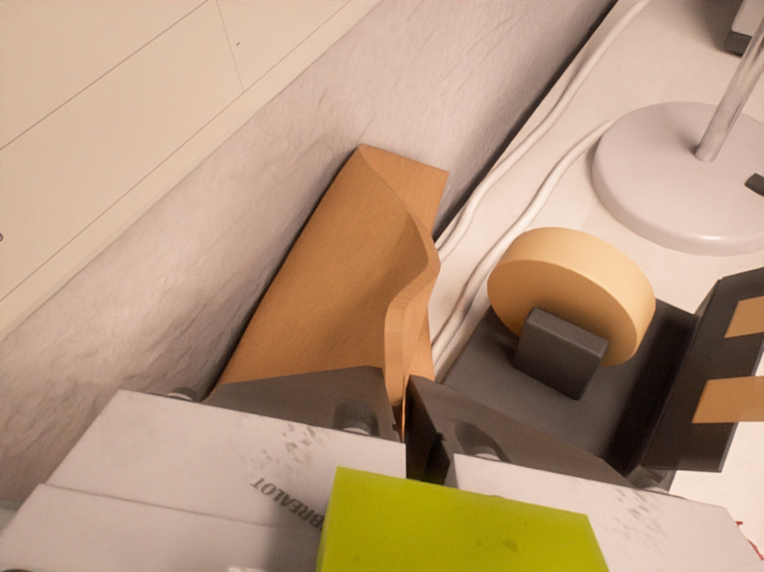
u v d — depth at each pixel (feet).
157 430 0.261
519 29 1.420
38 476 0.700
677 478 1.030
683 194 1.306
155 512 0.217
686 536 0.271
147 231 0.677
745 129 1.414
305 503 0.240
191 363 0.864
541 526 0.204
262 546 0.213
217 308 0.859
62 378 0.665
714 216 1.273
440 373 1.171
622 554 0.252
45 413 0.666
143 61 0.563
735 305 0.963
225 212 0.781
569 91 1.581
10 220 0.519
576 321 0.974
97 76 0.530
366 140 1.019
